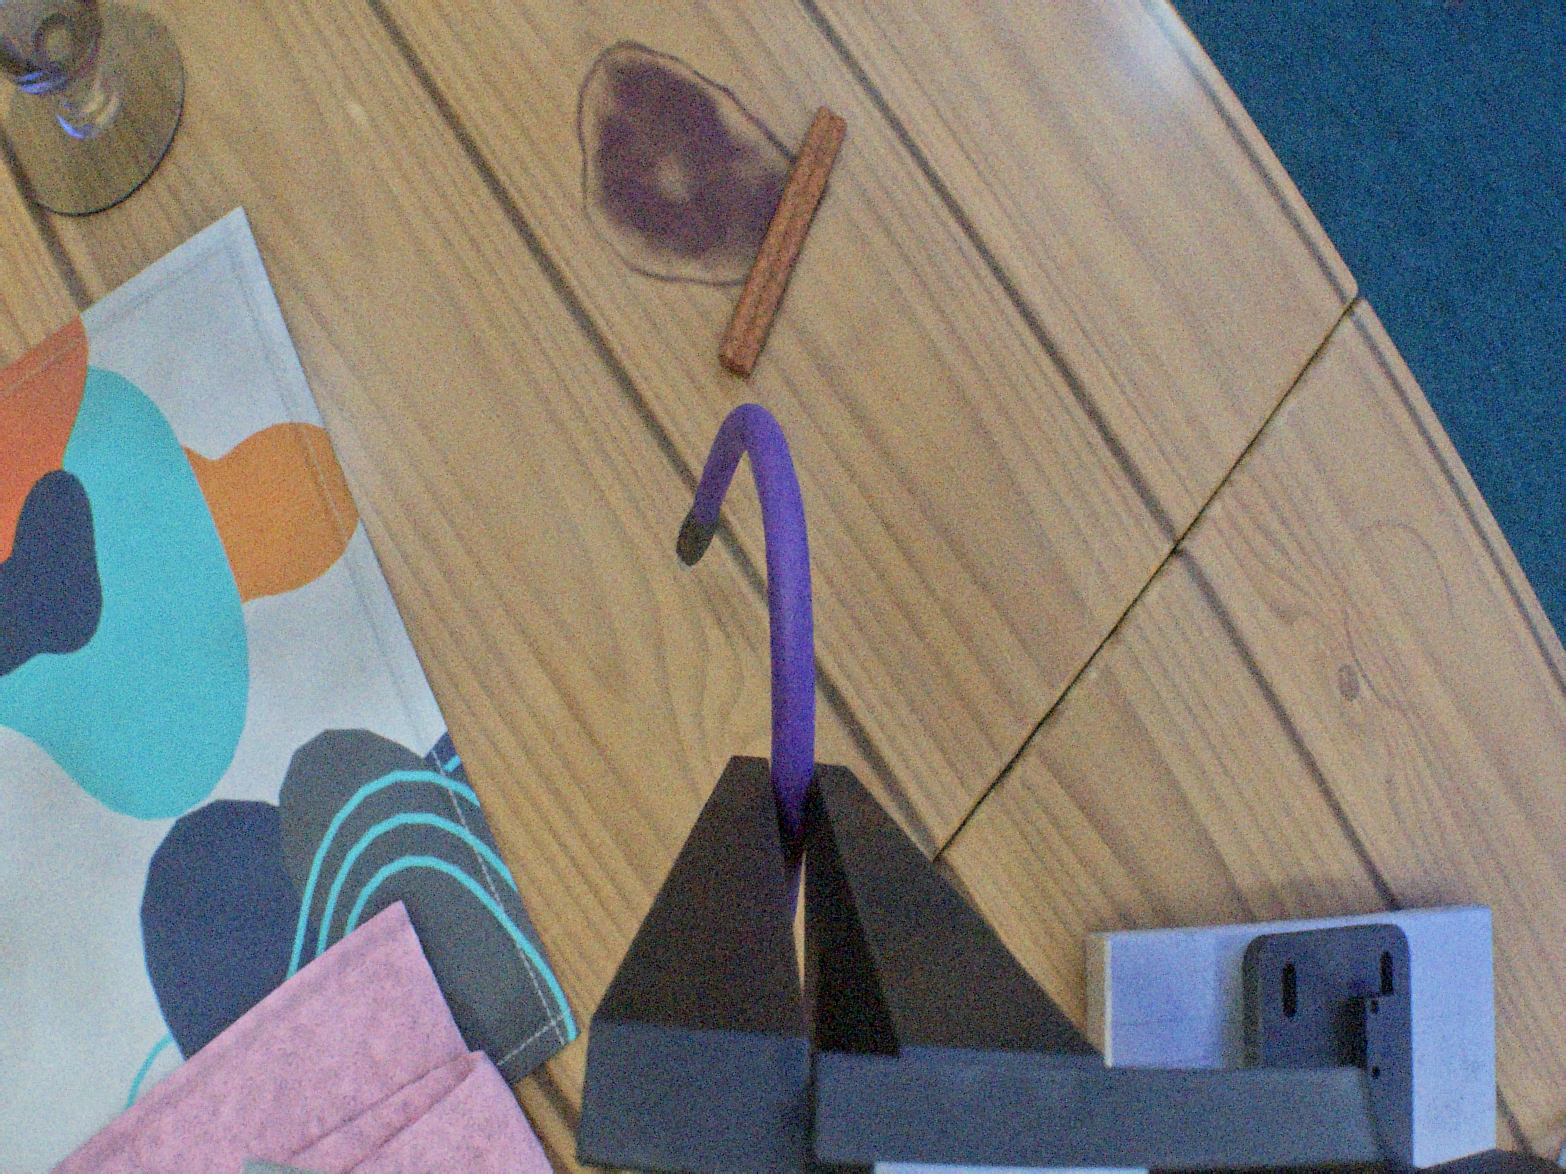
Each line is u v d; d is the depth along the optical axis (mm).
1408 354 1617
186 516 321
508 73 368
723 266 372
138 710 309
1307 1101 80
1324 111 1663
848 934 121
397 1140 287
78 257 328
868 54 398
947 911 118
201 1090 292
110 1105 289
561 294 359
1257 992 342
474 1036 315
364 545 331
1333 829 386
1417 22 1759
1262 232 423
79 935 295
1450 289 1664
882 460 372
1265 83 1644
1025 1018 93
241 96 348
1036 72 412
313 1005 303
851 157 389
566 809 333
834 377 374
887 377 378
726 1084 82
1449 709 407
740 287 372
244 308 335
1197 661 385
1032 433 386
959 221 394
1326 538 406
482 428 347
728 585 355
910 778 357
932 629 366
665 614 349
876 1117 77
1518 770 410
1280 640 394
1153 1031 342
